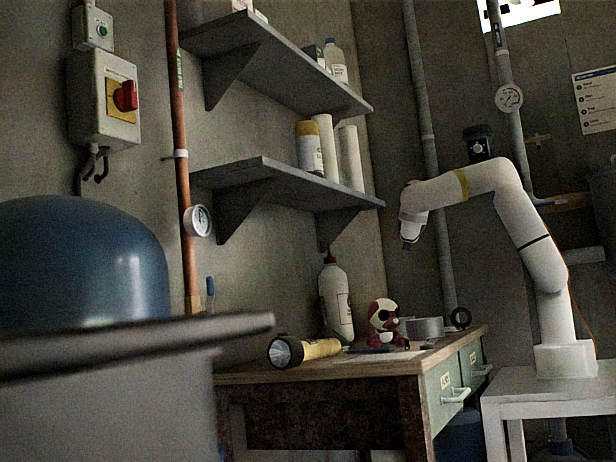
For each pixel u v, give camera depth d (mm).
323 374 1059
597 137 2090
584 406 1153
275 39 1312
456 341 1268
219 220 1324
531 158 2188
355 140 1859
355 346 1446
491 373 2190
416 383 999
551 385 1260
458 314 2202
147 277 645
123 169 1070
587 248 1842
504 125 2240
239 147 1474
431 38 2394
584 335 2059
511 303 2179
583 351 1300
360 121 2426
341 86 1658
